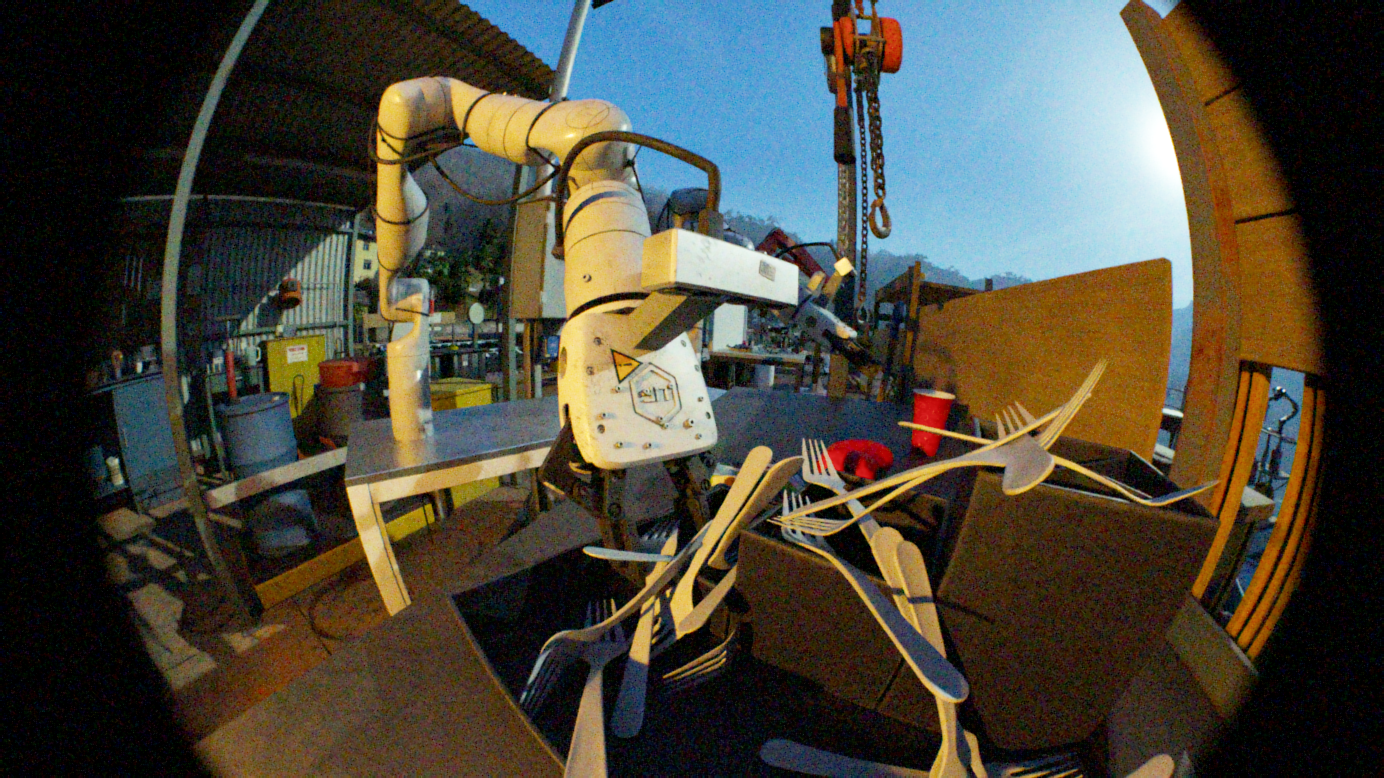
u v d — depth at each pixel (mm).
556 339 1673
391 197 354
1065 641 82
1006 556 103
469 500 1830
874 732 125
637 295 303
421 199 409
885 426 780
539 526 320
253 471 678
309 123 1016
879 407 998
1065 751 65
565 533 314
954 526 149
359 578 996
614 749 119
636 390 228
